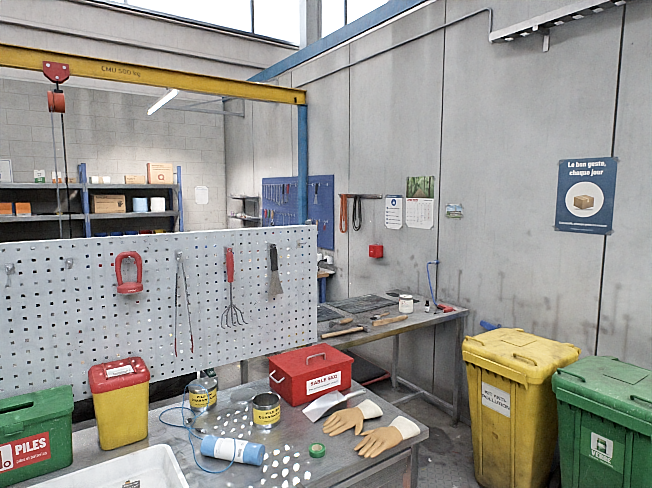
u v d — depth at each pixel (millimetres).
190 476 1239
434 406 3327
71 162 5674
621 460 1738
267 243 1805
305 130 4652
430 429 3009
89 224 5349
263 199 5706
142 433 1412
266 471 1261
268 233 1803
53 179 5220
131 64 3619
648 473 1663
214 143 6764
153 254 1542
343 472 1276
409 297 2836
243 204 6331
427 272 3109
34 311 1351
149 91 6236
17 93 5270
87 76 3451
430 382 3352
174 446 1383
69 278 1397
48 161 5526
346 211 4125
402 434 1408
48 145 5509
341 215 4158
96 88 5752
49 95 3268
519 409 2114
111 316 1482
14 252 1305
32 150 5417
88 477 1178
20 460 1203
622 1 2057
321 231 4525
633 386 1764
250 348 1811
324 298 4381
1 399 1308
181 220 6004
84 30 5704
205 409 1568
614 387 1771
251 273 1777
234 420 1539
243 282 1760
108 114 5866
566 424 1916
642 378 1832
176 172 6472
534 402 2062
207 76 4006
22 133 5340
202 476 1239
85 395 1461
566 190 2365
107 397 1328
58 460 1260
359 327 2504
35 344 1361
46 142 5493
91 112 5747
